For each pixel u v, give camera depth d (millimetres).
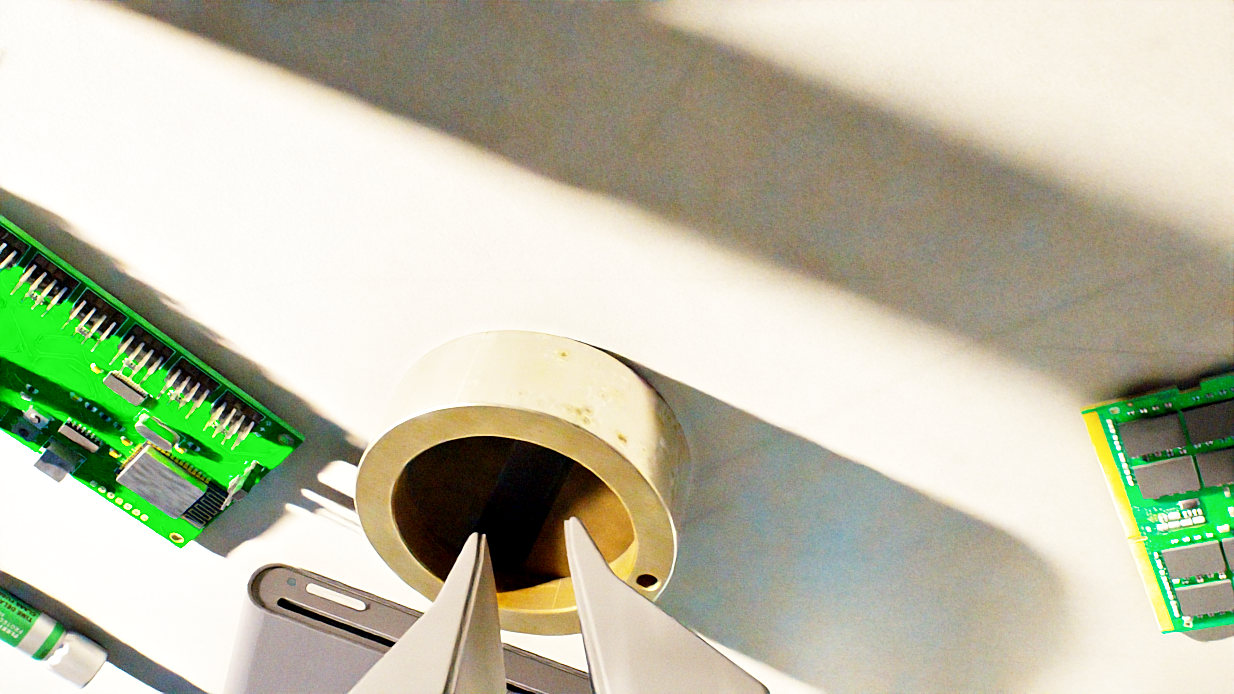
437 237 250
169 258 267
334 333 272
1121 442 247
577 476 264
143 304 277
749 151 225
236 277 267
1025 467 259
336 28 225
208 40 231
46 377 294
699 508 285
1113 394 244
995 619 290
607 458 245
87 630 365
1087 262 226
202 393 284
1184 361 236
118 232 265
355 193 247
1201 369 236
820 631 304
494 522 296
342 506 308
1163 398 239
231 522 320
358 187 246
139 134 248
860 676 312
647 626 185
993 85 208
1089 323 234
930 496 270
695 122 223
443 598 205
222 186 252
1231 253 220
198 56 234
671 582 303
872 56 209
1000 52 205
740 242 237
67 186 260
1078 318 234
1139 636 285
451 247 251
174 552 333
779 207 231
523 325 261
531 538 291
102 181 257
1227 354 233
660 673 171
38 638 354
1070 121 210
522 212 242
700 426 269
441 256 253
